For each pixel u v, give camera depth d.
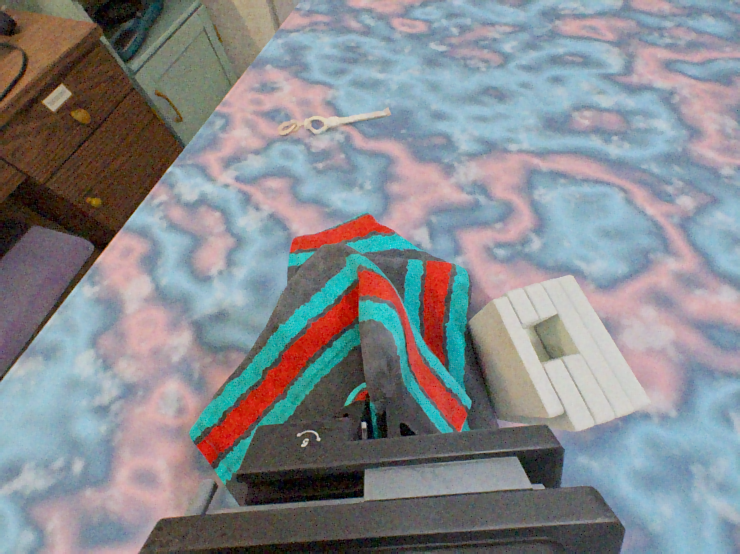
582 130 0.340
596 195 0.305
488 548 0.061
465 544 0.062
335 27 0.446
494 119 0.354
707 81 0.361
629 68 0.377
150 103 0.973
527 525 0.060
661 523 0.200
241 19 1.083
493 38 0.416
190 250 0.303
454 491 0.071
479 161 0.330
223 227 0.313
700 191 0.300
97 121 0.778
